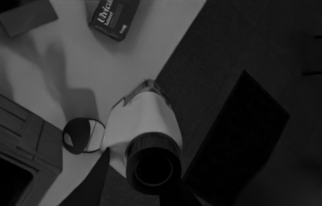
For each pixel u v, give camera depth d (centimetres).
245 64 181.1
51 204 44.1
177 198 14.4
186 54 160.1
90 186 11.8
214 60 169.5
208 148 170.2
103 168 13.5
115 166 16.5
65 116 44.3
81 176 46.0
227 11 172.1
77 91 45.0
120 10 44.3
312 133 216.3
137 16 49.0
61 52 43.6
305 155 213.8
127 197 148.0
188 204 13.5
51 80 43.1
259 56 186.4
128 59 48.7
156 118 15.0
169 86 156.1
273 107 194.3
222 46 171.7
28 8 40.9
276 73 194.6
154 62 51.0
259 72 187.1
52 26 42.8
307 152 214.8
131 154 13.0
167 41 52.0
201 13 163.4
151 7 50.1
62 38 43.5
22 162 23.8
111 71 47.4
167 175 13.5
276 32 192.5
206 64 166.9
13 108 32.6
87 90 45.7
